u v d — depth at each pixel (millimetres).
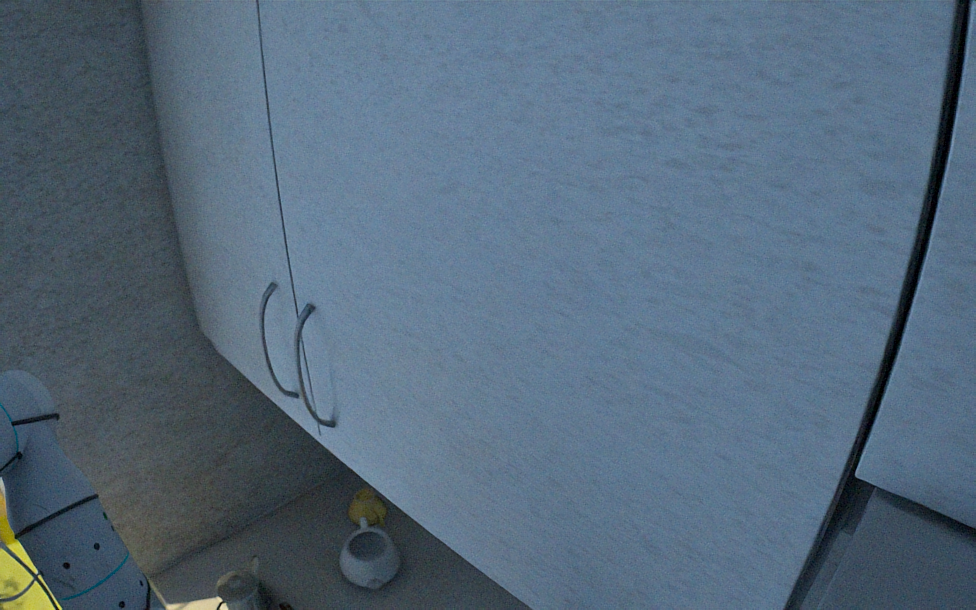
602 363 409
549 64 355
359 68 488
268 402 1290
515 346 467
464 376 528
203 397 1166
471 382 524
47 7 741
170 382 1102
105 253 940
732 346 332
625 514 442
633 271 366
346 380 701
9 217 801
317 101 551
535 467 501
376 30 457
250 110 658
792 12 246
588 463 452
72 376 950
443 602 1149
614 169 350
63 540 523
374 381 651
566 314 418
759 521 355
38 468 539
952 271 233
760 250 302
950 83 222
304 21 524
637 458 414
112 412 1026
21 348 869
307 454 1415
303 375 793
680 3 283
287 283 731
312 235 642
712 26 277
